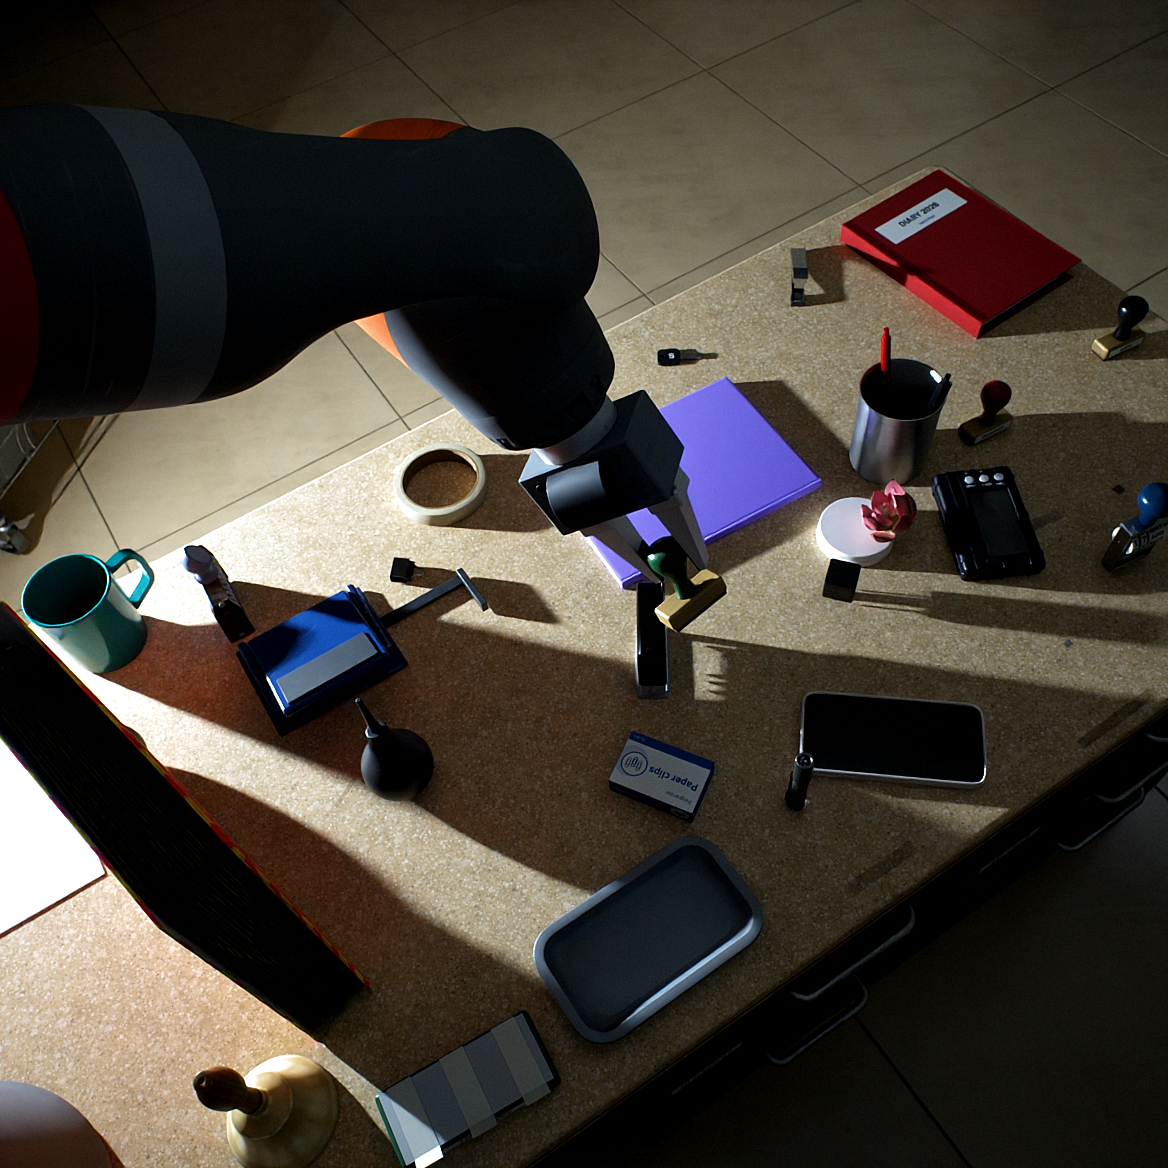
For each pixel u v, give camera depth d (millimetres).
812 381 1168
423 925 879
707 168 2608
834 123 2666
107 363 460
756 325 1220
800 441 1124
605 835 909
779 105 2722
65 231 424
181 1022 852
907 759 915
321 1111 796
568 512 708
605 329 2337
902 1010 1547
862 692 963
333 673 914
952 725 929
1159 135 2549
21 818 957
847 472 1097
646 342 1218
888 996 1559
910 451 1039
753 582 1034
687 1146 1474
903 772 909
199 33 3112
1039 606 997
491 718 977
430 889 895
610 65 2872
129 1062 839
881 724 934
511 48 2951
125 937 893
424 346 620
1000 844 1188
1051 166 2518
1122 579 1006
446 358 626
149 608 1071
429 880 899
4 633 721
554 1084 795
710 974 842
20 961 888
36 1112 785
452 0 3106
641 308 2364
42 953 890
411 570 1064
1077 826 1485
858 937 1095
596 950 856
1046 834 1295
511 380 640
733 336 1213
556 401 654
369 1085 817
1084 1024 1520
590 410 672
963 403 1135
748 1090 1506
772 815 908
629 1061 812
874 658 980
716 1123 1487
